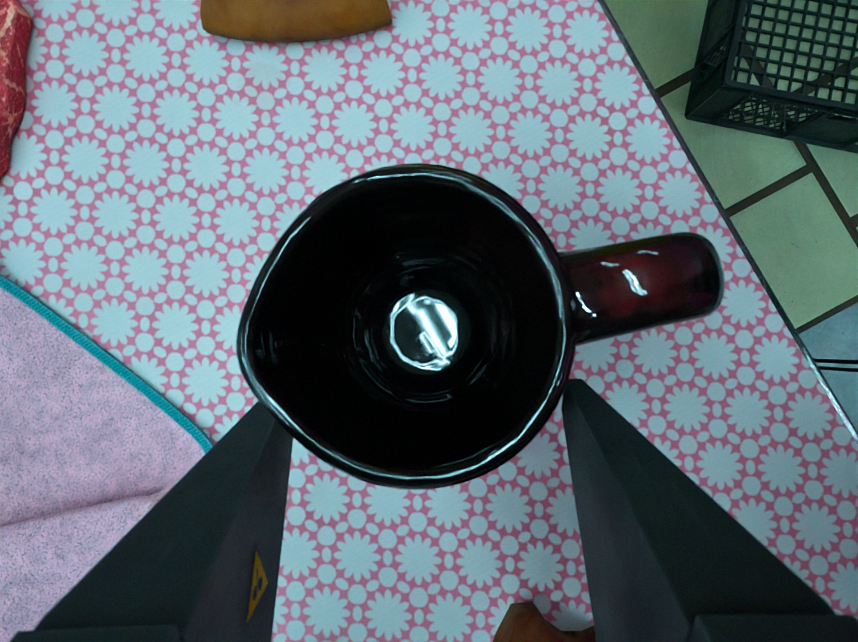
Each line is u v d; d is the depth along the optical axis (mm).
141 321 222
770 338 224
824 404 222
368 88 227
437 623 217
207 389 221
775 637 76
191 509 103
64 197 224
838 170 1148
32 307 220
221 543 96
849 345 1130
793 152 1149
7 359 219
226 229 224
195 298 222
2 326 219
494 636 216
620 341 223
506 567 218
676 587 86
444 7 229
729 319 224
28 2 228
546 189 226
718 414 222
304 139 226
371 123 227
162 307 222
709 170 1146
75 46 227
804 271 1137
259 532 116
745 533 96
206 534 97
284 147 226
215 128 226
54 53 227
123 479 217
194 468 114
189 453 216
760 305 224
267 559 122
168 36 228
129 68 227
